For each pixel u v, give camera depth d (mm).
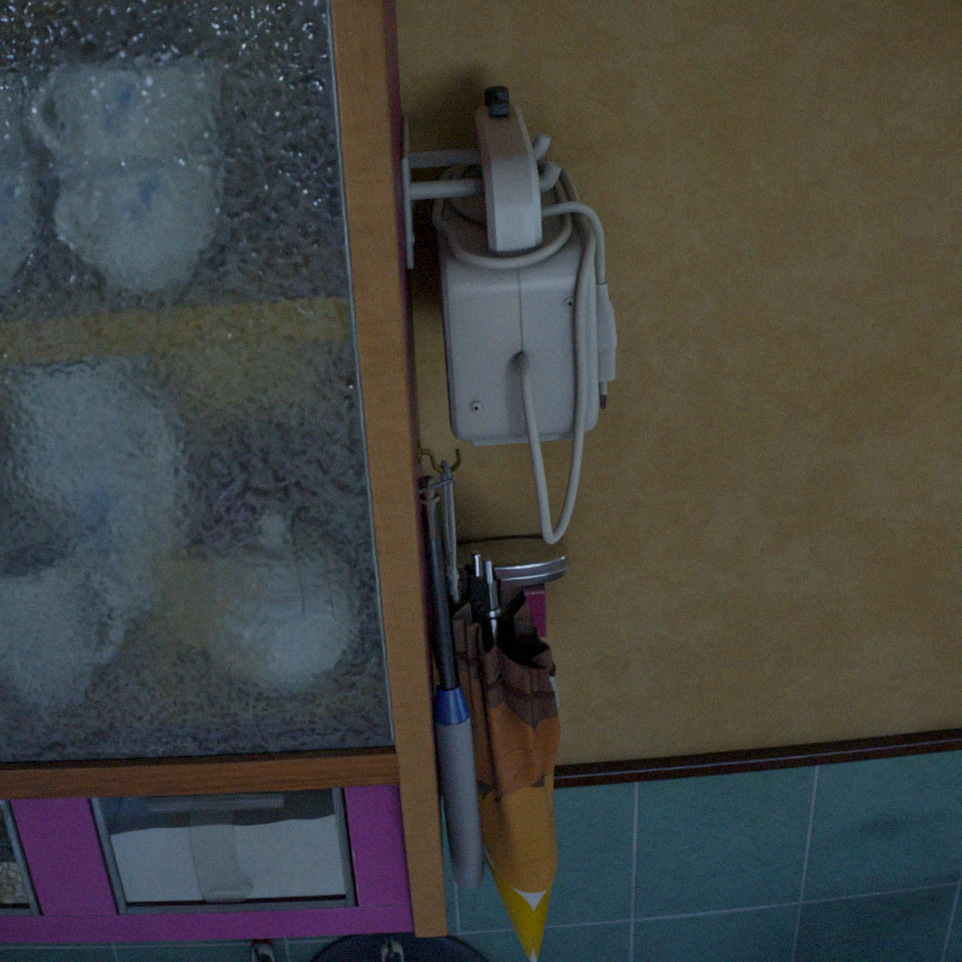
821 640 1063
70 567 648
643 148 883
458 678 853
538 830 844
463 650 823
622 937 1183
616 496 996
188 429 610
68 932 799
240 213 555
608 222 904
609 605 1036
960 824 1152
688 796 1115
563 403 744
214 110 529
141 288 570
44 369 588
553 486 989
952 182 903
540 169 853
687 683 1073
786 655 1067
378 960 1170
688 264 920
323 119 535
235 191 549
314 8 510
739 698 1083
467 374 734
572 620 1040
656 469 988
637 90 866
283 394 603
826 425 980
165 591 658
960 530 1026
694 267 922
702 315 937
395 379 594
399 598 661
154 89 522
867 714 1099
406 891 795
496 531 1003
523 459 978
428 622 838
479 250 723
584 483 989
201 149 538
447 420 961
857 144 889
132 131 531
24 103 521
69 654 678
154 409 603
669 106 872
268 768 719
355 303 574
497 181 706
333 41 512
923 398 975
